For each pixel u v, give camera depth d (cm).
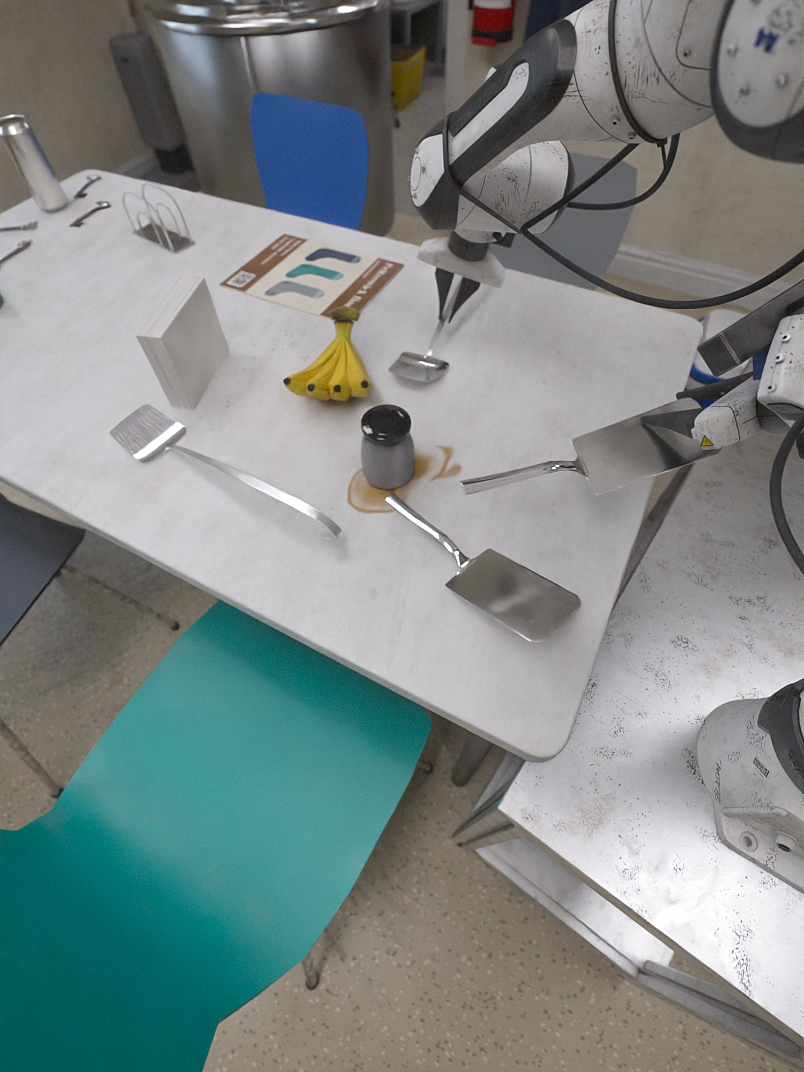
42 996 44.0
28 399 78.0
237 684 82.3
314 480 67.8
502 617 52.8
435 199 53.0
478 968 96.4
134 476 68.9
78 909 58.1
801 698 40.8
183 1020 51.0
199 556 61.7
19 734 121.9
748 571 63.2
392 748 76.1
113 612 139.5
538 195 54.3
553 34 36.2
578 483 66.7
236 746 77.6
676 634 58.8
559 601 52.4
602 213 115.3
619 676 56.3
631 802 49.4
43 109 229.5
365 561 60.8
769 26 21.1
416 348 82.6
